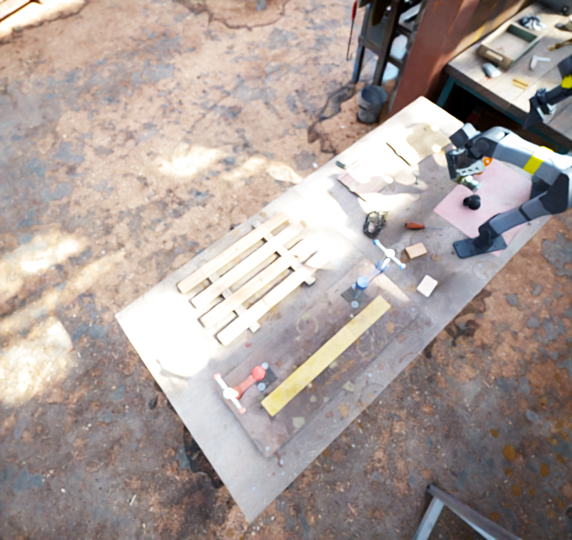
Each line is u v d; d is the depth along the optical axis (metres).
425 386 1.757
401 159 1.382
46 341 1.889
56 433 1.692
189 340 1.085
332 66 2.826
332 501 1.554
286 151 2.440
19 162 2.443
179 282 1.170
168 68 2.851
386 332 1.067
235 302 1.111
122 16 3.178
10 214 2.254
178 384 1.029
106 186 2.337
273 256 1.205
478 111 2.090
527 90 1.456
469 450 1.630
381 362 1.046
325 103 2.641
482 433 1.660
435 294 1.136
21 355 1.859
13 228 2.207
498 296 1.955
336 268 1.182
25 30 3.115
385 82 2.730
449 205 1.284
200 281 1.144
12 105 2.695
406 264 1.184
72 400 1.756
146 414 1.723
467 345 1.841
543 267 2.027
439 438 1.654
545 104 1.137
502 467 1.598
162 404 1.742
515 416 1.689
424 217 1.263
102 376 1.805
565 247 2.081
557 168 0.803
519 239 1.218
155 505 1.559
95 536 1.513
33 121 2.616
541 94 1.129
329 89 2.707
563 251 2.070
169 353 1.069
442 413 1.701
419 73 1.578
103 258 2.103
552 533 1.488
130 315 1.123
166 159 2.429
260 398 0.992
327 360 0.963
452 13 1.303
